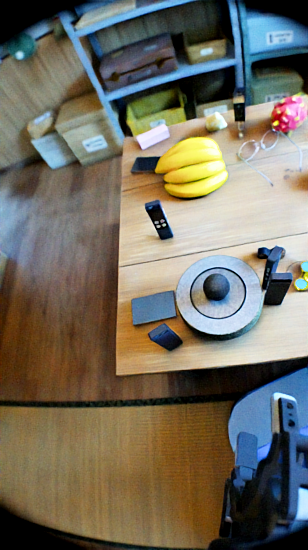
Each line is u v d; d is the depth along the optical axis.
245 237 0.554
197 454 0.993
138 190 0.701
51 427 1.192
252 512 0.160
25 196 2.065
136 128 1.718
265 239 0.540
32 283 1.625
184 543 0.848
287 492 0.136
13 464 1.152
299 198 0.559
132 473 1.019
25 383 1.336
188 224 0.608
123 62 1.316
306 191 0.562
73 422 1.177
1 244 1.887
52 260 1.662
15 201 2.078
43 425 1.206
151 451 1.041
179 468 0.986
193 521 0.883
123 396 1.177
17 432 1.222
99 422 1.148
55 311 1.483
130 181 0.726
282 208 0.560
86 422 1.162
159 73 1.382
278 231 0.539
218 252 0.555
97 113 1.610
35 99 1.754
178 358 0.483
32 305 1.549
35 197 2.016
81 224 1.731
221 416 1.034
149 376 1.186
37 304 1.541
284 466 0.153
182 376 1.148
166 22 1.371
